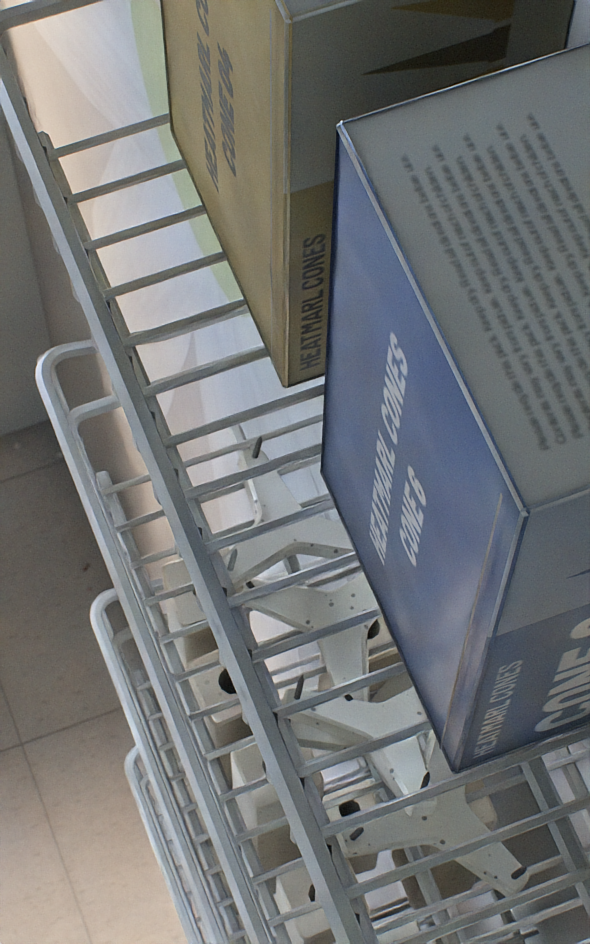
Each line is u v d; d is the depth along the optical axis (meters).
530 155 0.330
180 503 0.364
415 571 0.391
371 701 0.629
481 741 0.411
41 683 2.274
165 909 2.170
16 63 1.601
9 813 2.212
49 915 2.167
